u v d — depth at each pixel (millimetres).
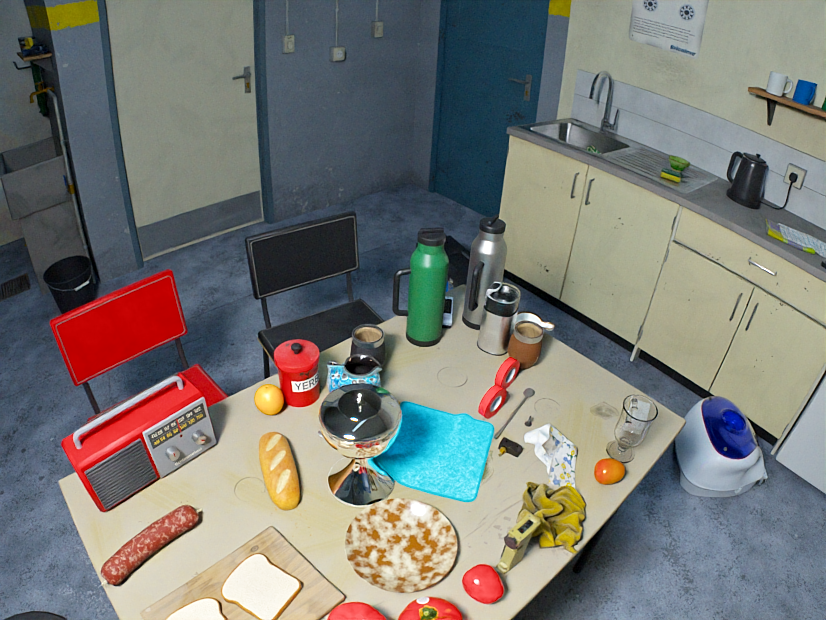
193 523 909
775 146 2027
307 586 839
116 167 2650
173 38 2528
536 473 1080
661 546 1708
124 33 2326
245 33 2795
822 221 1967
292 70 3076
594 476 1073
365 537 936
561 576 1632
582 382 1313
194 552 885
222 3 2595
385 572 882
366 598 844
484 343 1383
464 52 3329
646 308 2373
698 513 1817
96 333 1382
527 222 2756
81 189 2564
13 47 2729
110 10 2207
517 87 3135
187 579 838
